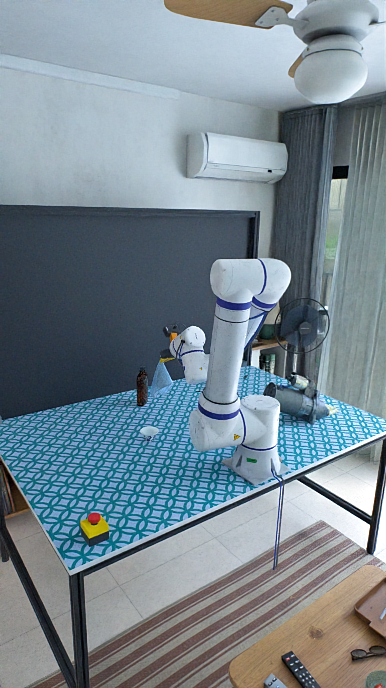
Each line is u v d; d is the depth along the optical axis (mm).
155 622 2067
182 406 2462
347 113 3304
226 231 2790
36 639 1982
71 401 2457
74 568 1340
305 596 2225
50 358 2329
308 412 2258
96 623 2064
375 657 1484
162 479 1790
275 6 1109
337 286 3399
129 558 2453
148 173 2978
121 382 2612
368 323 3232
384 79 2616
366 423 2308
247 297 1473
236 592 2239
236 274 1424
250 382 2831
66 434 2130
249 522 2758
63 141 2618
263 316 1616
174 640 1982
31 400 2324
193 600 2188
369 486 3150
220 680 1817
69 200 2719
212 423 1667
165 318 2683
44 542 2557
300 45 2114
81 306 2359
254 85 2797
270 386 2262
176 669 1857
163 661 1889
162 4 1724
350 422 2316
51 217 2162
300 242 3517
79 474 1812
